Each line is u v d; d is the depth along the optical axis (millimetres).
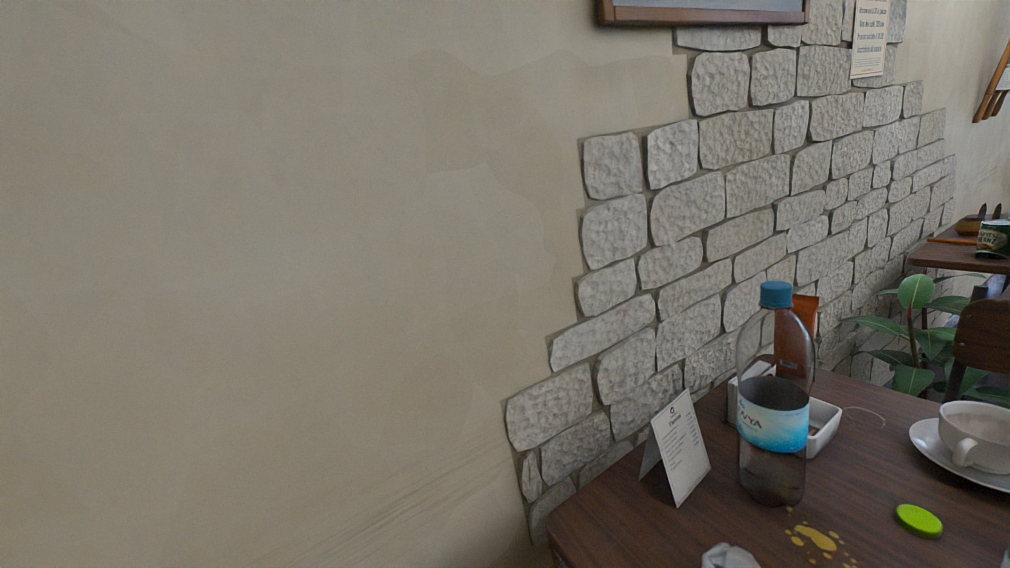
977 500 495
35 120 315
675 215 727
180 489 412
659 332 775
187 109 361
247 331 418
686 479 579
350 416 492
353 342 477
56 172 326
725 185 797
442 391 553
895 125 1170
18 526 354
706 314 844
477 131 509
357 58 424
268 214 408
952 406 565
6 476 344
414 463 551
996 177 1951
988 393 1043
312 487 483
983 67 1531
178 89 355
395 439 529
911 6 1103
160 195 362
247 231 402
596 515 574
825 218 1057
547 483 690
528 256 587
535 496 676
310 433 470
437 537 595
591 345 683
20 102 310
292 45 393
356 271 464
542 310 619
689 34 665
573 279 639
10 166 313
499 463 631
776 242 937
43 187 324
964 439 511
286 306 432
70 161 329
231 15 365
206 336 400
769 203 905
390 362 506
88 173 336
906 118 1227
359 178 447
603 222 641
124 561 399
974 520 473
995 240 1112
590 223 628
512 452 640
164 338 383
